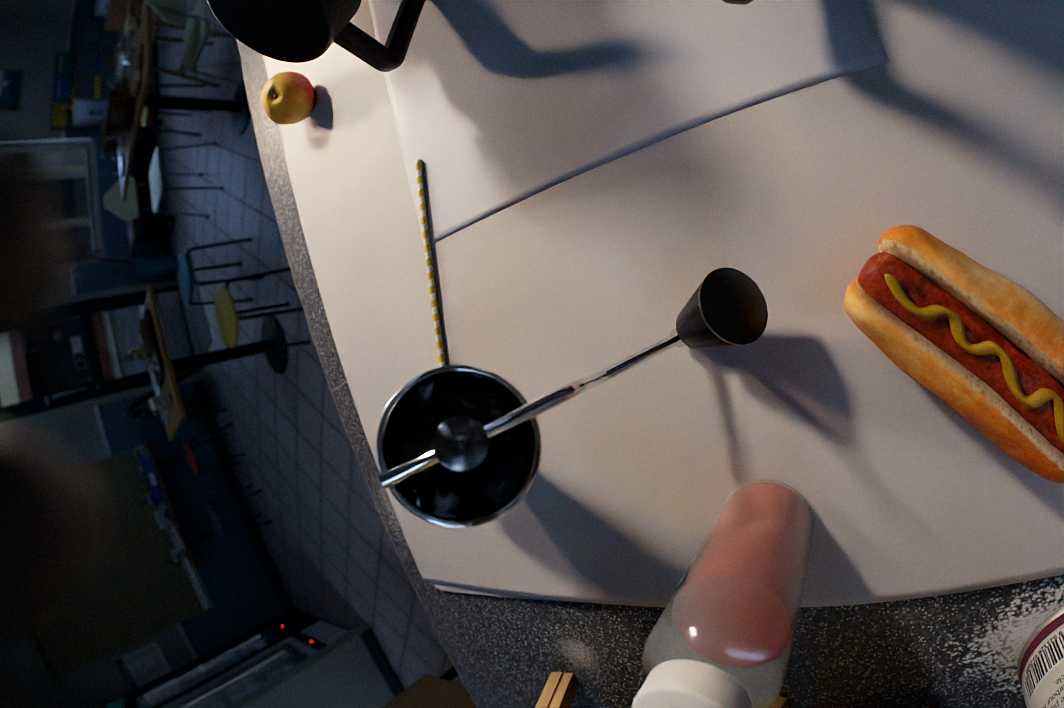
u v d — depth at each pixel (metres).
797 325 0.222
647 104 0.242
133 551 2.999
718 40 0.207
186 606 3.163
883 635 0.217
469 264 0.353
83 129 3.397
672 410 0.278
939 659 0.193
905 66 0.154
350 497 2.427
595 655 0.374
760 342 0.237
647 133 0.247
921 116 0.157
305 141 0.463
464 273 0.358
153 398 1.831
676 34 0.220
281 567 3.720
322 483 2.620
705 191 0.236
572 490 0.340
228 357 2.356
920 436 0.190
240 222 2.652
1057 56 0.103
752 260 0.230
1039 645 0.141
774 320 0.229
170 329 3.839
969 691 0.178
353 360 0.483
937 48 0.141
